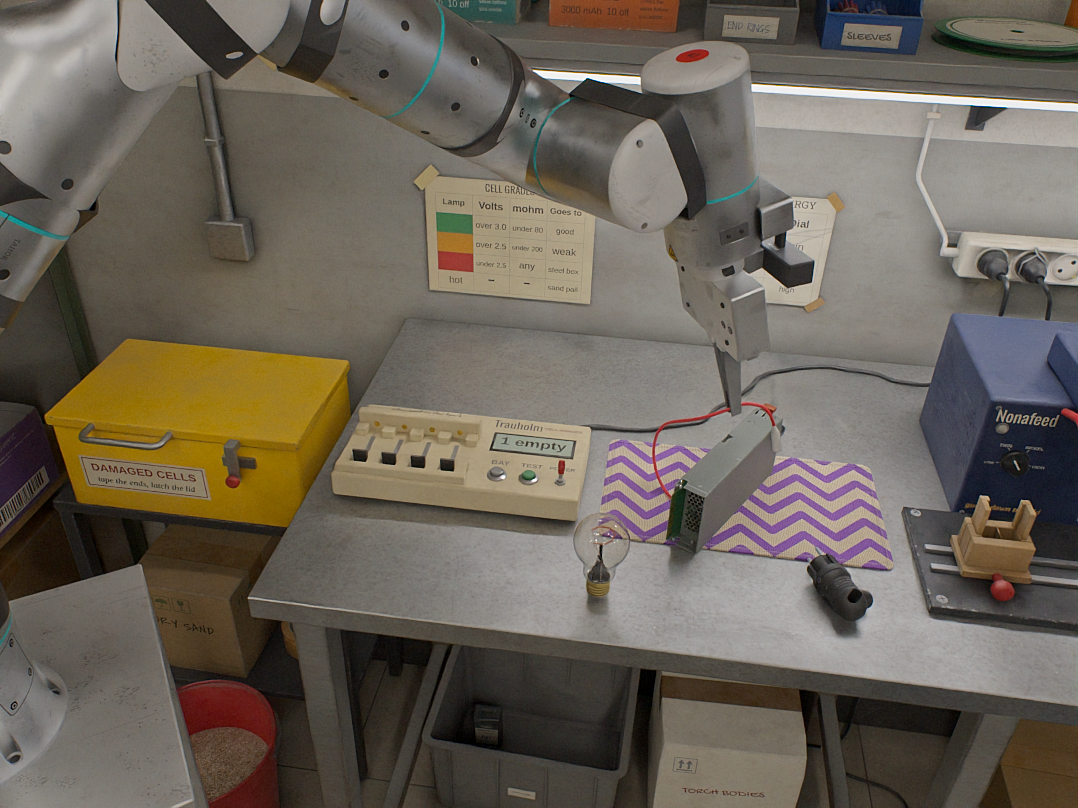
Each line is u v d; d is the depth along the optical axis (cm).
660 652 94.9
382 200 142.7
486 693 188.5
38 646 94.1
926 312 140.0
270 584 101.0
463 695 184.9
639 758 182.2
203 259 152.9
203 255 152.5
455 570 103.6
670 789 158.9
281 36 68.1
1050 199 128.6
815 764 182.3
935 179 129.3
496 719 178.6
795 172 131.5
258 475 137.9
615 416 130.2
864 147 128.3
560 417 129.6
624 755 159.5
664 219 82.6
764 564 105.8
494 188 138.7
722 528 110.3
